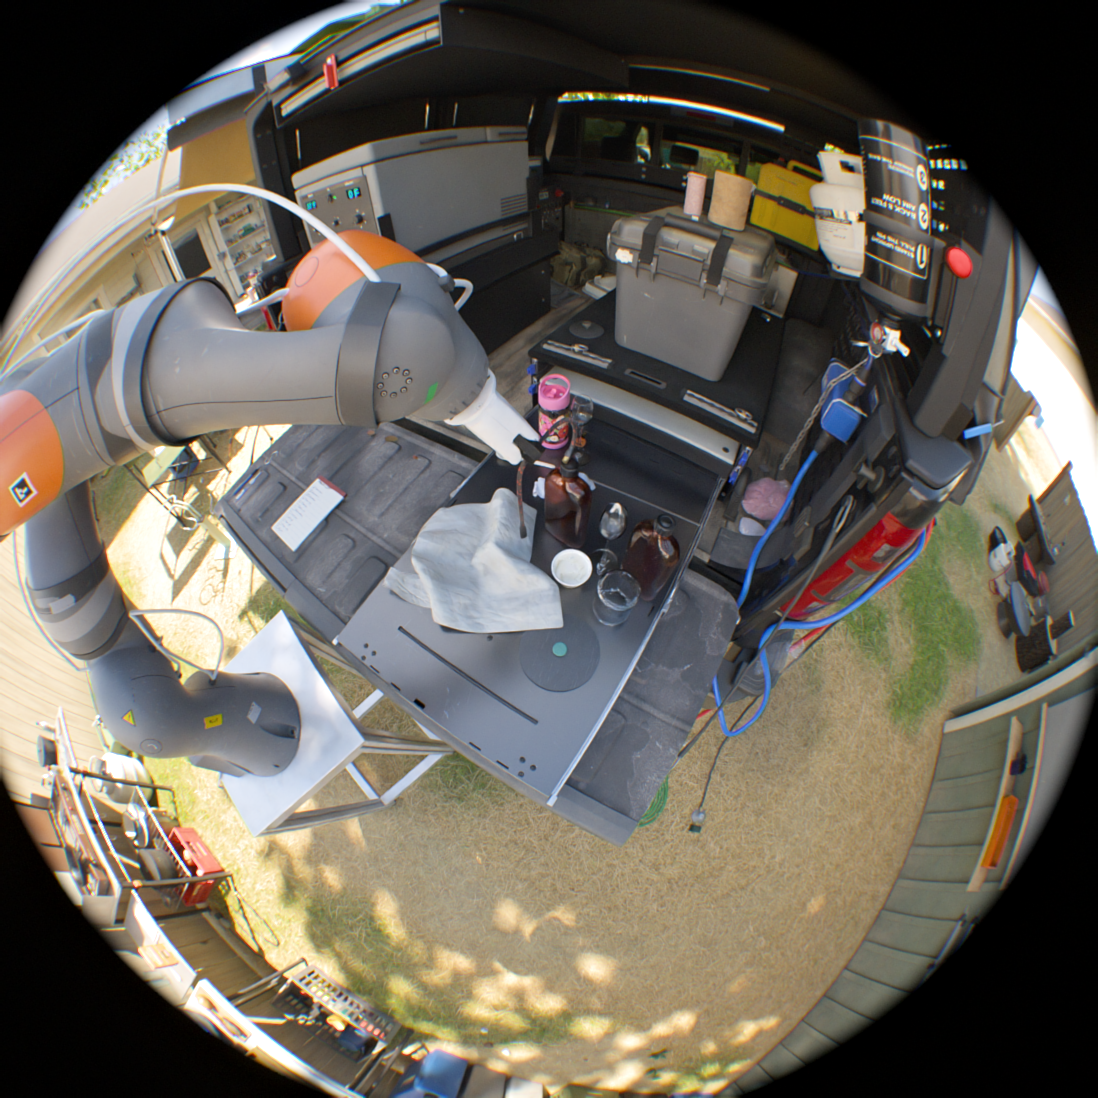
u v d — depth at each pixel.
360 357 0.202
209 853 1.001
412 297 0.214
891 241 0.185
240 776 0.574
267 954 0.758
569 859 1.173
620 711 0.705
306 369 0.194
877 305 0.268
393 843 1.205
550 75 0.407
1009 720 0.630
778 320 1.060
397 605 0.732
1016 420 1.935
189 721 0.368
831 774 1.224
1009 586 1.518
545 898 1.088
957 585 1.597
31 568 0.125
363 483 0.998
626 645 0.683
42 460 0.088
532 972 0.893
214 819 1.133
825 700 1.408
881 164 0.111
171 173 1.388
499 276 1.015
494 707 0.635
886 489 0.356
